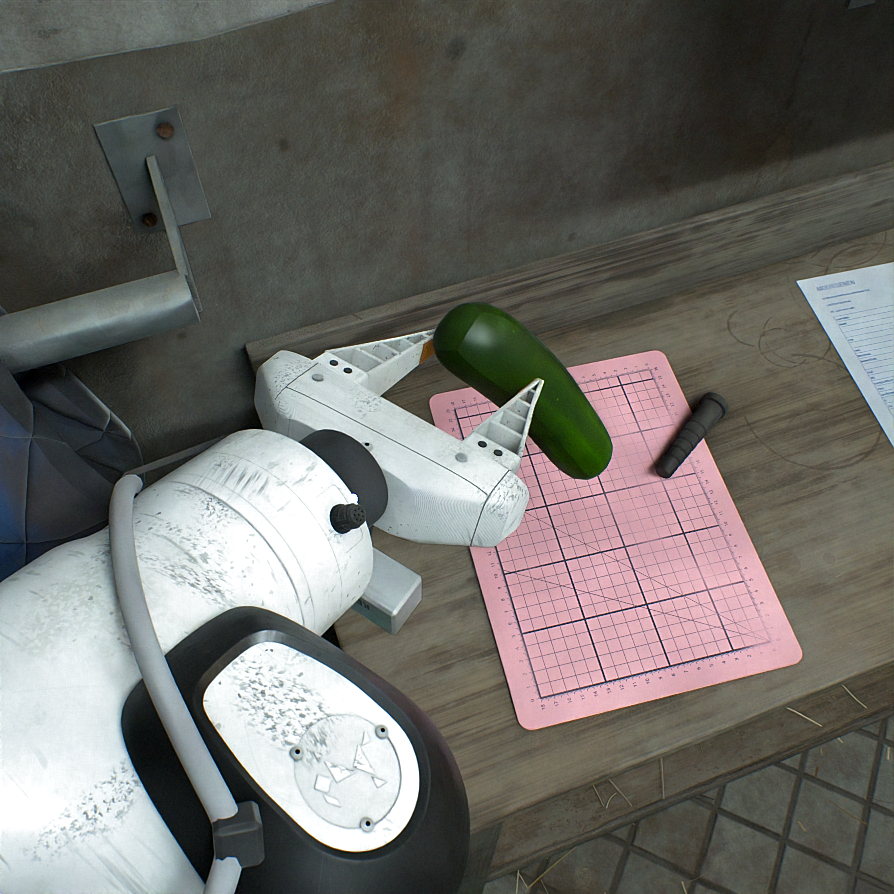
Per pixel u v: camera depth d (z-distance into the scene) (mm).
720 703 655
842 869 1379
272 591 315
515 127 647
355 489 379
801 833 1406
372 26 542
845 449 767
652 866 1382
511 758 635
